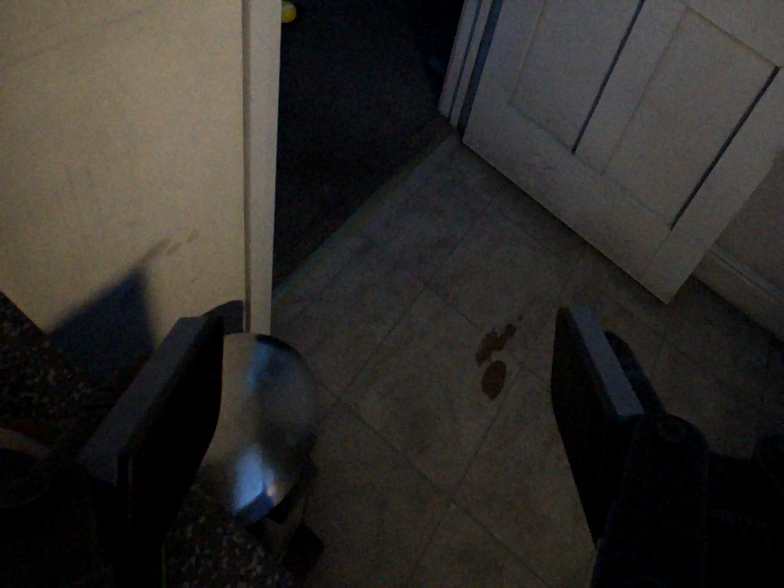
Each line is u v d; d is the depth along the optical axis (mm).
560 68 1524
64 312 660
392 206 1569
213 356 107
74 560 61
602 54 1443
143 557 82
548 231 1697
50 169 554
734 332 1685
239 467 767
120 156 623
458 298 1454
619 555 63
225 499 745
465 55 1712
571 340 118
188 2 606
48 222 581
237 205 870
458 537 1118
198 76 670
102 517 73
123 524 77
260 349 878
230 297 986
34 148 529
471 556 1104
